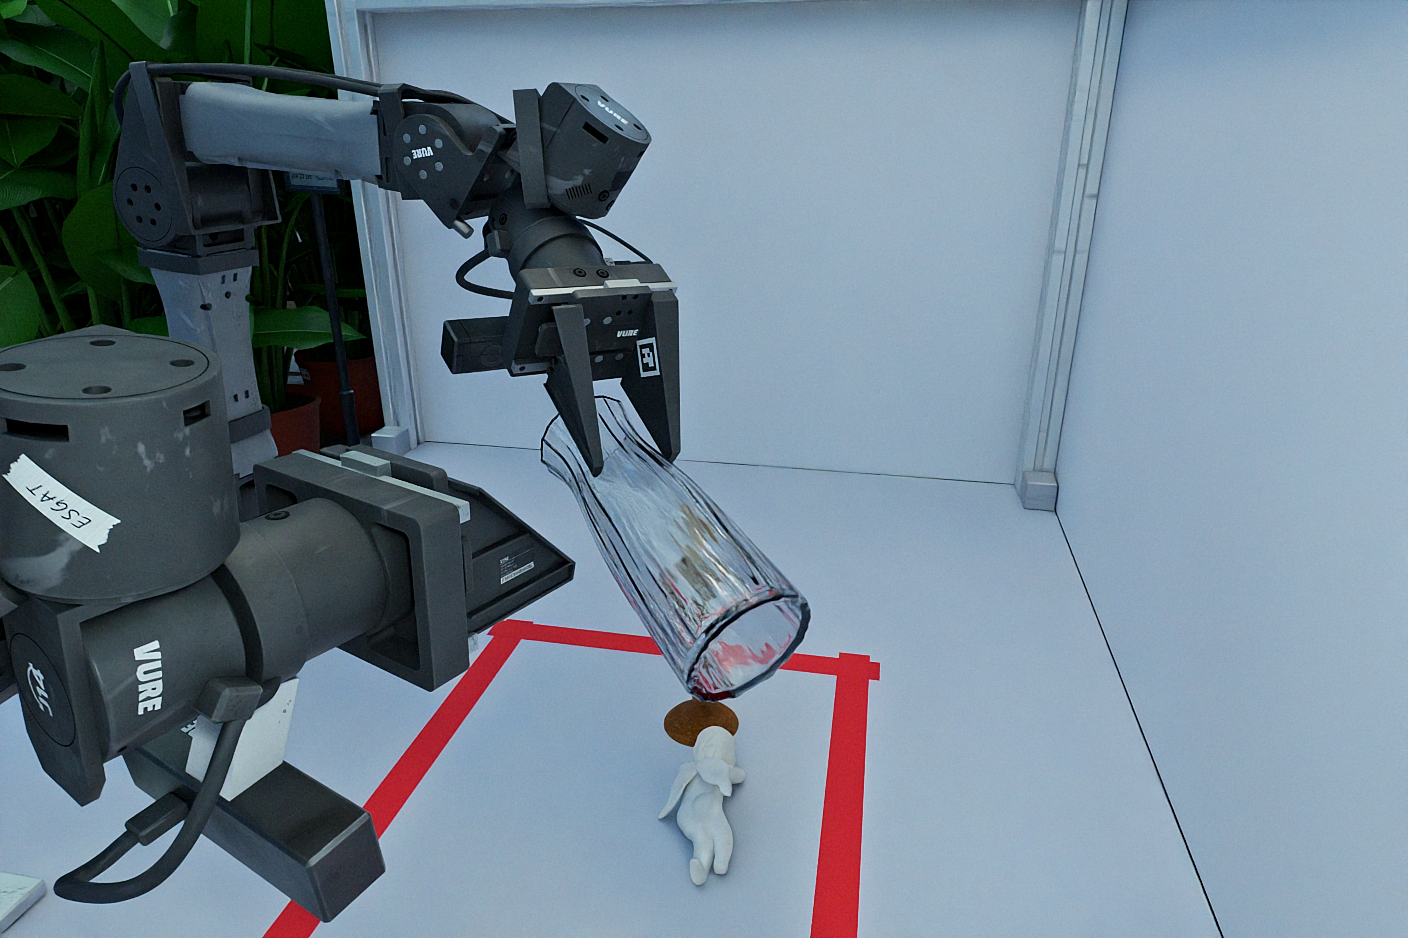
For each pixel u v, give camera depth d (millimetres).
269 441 793
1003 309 1081
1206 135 652
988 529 1033
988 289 1077
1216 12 650
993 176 1030
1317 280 468
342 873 300
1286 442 489
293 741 687
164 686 269
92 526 237
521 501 1110
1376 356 407
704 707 697
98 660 255
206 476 256
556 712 720
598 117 542
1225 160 611
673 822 608
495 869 570
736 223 1108
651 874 566
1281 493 490
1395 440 387
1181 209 696
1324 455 447
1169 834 597
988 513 1075
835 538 1012
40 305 1678
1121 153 893
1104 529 852
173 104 638
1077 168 974
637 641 815
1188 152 689
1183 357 666
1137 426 769
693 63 1051
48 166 1702
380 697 738
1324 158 470
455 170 574
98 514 237
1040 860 576
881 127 1035
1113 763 662
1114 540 814
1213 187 630
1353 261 433
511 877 564
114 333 273
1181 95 717
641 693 743
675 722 696
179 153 650
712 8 1025
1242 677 523
